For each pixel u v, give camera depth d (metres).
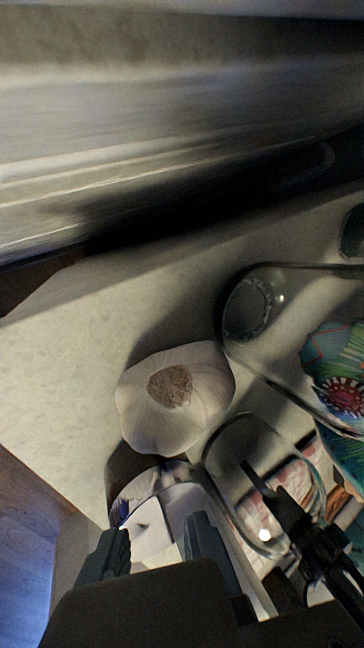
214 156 0.156
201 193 0.396
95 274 0.196
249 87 0.075
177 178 0.184
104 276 0.166
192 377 0.103
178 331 0.141
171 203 0.388
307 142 0.217
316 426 0.190
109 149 0.092
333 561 0.119
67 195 0.131
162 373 0.105
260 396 0.210
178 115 0.079
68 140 0.073
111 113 0.065
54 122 0.061
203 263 0.133
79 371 0.118
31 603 1.337
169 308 0.132
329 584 0.119
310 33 0.069
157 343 0.136
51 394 0.115
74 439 0.130
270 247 0.155
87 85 0.051
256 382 0.199
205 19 0.055
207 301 0.144
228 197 0.533
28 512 1.125
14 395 0.107
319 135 0.200
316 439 0.285
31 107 0.052
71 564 1.059
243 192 0.484
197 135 0.107
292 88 0.086
